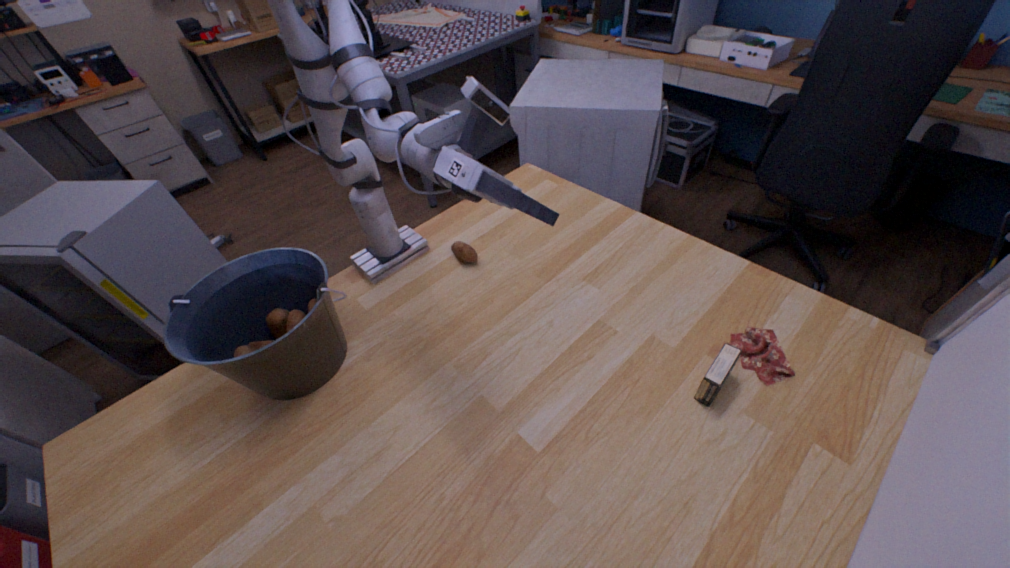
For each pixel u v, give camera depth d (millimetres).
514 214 1333
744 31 2213
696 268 1094
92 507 784
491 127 3032
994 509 431
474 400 875
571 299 1054
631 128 1654
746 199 2544
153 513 766
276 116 3536
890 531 581
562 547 674
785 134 1678
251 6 2894
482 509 724
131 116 2717
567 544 676
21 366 1530
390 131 669
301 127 3613
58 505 792
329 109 805
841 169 1590
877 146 1472
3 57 2593
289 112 3549
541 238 1236
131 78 2693
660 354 916
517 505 724
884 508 637
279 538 719
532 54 2758
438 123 579
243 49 3412
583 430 809
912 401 795
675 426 799
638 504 709
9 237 1354
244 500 769
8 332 1993
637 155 1733
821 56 1412
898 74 1292
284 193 3066
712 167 2828
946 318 1591
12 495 1220
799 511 682
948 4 1135
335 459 810
